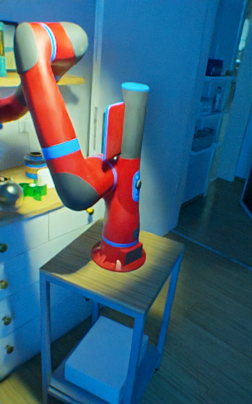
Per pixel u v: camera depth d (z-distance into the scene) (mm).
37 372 1595
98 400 1352
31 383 1543
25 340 1516
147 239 1360
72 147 895
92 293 1059
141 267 1187
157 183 2448
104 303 1054
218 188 3971
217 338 1901
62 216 1416
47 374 1348
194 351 1803
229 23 2807
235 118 3966
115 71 1711
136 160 1045
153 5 1755
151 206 2501
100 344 1477
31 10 1449
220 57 2894
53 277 1110
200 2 2068
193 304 2132
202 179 3525
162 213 2680
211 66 2464
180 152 2552
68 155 890
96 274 1126
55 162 890
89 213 1506
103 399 1355
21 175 1550
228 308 2133
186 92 2313
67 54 918
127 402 1189
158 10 1799
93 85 1666
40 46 830
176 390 1588
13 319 1407
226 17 2734
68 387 1388
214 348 1835
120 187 1079
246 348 1859
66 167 894
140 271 1166
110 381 1323
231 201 3666
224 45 2874
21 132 1615
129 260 1170
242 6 2876
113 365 1390
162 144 2311
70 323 1752
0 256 1234
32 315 1493
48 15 1518
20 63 837
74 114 1845
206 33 2279
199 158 3286
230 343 1879
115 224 1117
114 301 1030
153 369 1526
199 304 2138
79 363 1381
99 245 1266
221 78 2620
